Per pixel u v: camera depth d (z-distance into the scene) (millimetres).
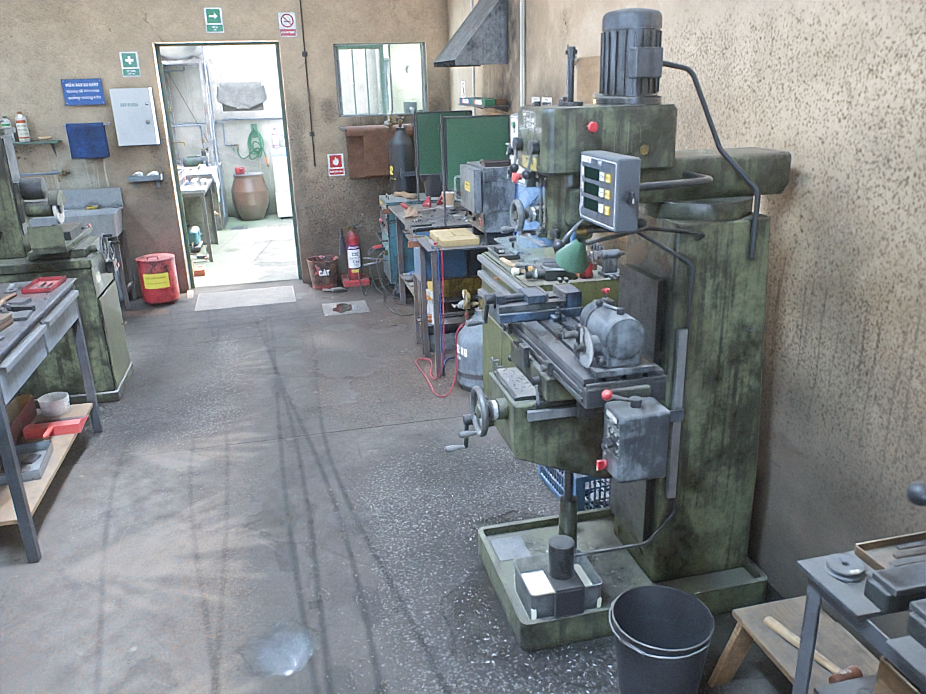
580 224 2212
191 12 6130
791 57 2329
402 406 4309
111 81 6153
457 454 3738
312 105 6565
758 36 2474
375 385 4618
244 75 10186
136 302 6565
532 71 4620
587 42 3789
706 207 2226
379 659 2425
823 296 2299
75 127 6083
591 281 3437
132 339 5597
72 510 3338
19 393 4653
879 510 2163
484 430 2316
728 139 2696
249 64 10158
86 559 2986
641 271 2425
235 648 2491
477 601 2682
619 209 1873
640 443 1927
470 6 5837
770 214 2508
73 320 3770
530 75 4663
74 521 3252
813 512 2450
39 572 2914
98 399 4464
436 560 2917
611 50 2144
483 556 2852
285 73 6435
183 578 2854
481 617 2601
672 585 2618
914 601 1409
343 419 4164
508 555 2801
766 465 2675
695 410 2433
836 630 2133
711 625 2162
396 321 5840
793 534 2564
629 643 2101
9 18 5858
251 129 10414
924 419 1972
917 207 1925
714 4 2695
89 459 3795
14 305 3290
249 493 3436
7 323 3070
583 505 3138
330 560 2936
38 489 3160
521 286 3413
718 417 2462
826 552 2407
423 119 5883
